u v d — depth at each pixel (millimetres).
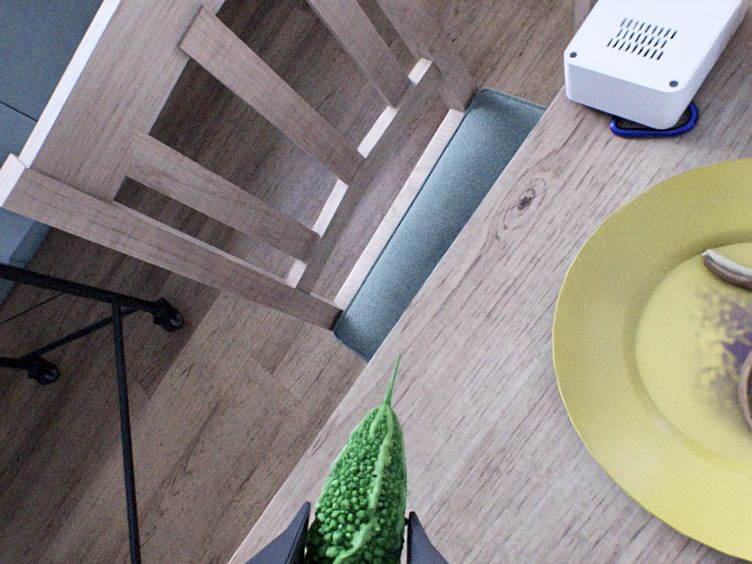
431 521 321
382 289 704
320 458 360
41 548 1443
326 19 527
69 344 1590
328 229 656
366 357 694
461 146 709
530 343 322
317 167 1369
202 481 1284
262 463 1229
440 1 1336
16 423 1602
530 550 296
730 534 247
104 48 397
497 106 702
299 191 1374
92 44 393
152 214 1578
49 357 1613
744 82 309
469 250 352
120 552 1332
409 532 244
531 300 328
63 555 1405
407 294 685
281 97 530
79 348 1568
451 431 329
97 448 1446
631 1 307
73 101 395
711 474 262
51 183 401
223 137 1533
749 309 277
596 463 293
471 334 338
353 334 708
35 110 1473
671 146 316
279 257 1349
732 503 253
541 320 323
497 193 354
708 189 286
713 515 253
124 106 427
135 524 1074
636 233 297
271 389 1266
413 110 672
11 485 1548
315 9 517
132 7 401
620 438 277
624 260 298
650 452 272
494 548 304
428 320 352
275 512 364
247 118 1512
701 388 277
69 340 1399
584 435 279
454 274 353
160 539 1293
